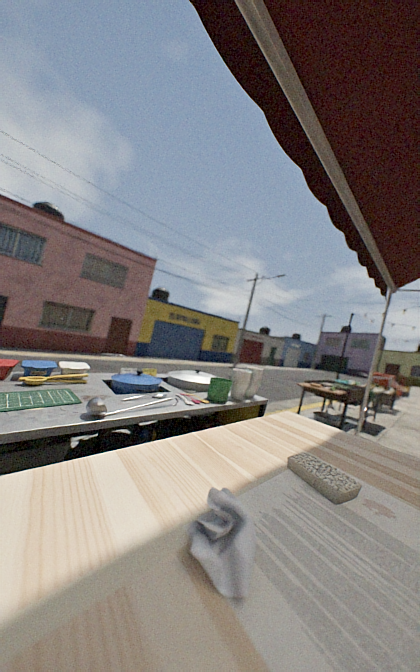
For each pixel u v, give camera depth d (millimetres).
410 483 454
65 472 339
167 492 326
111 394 740
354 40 536
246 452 490
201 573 217
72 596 184
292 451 529
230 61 459
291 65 544
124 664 150
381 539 292
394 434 2854
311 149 721
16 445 660
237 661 159
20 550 215
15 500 274
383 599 216
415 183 959
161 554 231
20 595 180
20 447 673
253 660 161
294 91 583
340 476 393
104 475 345
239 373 919
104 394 729
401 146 798
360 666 165
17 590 183
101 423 512
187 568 220
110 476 344
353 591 220
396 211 1088
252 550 223
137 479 346
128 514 276
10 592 181
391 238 1277
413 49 572
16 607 172
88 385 817
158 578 207
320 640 178
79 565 209
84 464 366
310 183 751
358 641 180
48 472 334
